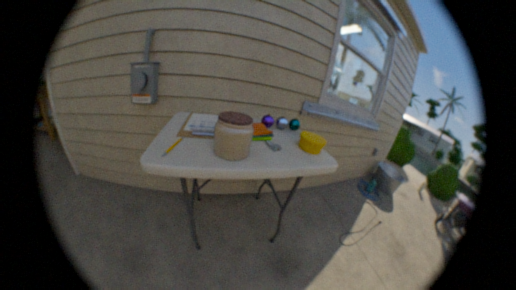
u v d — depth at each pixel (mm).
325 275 567
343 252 726
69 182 464
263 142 571
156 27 467
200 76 691
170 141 424
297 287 504
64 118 383
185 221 806
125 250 413
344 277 528
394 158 2668
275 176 433
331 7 620
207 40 602
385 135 1545
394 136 1701
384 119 1349
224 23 576
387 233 829
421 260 395
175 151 383
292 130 782
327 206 1208
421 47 921
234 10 547
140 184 880
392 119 1437
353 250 730
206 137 500
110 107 560
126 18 361
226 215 959
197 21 530
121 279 247
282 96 875
